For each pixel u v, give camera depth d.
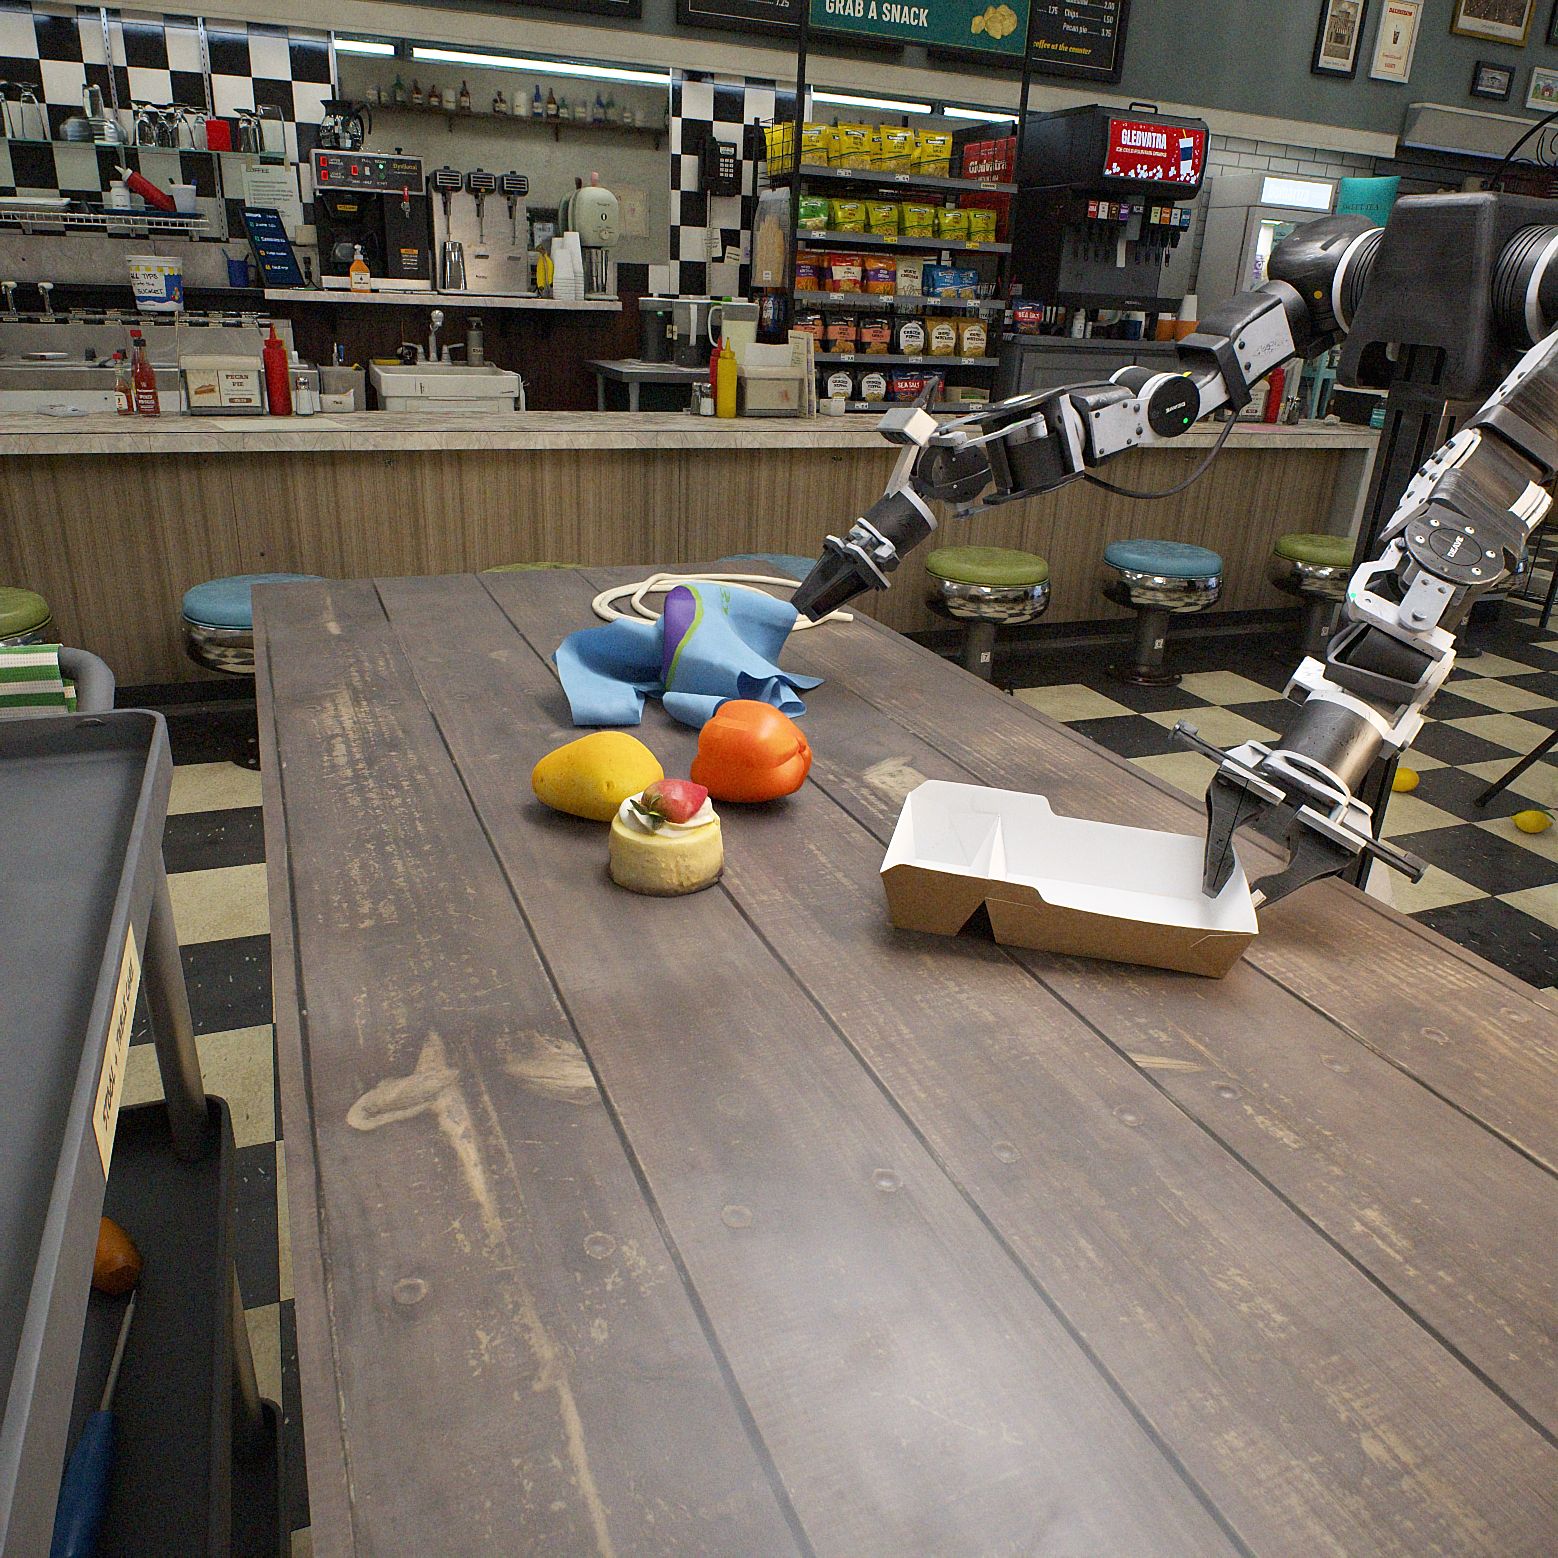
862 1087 0.594
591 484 3.410
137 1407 0.722
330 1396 0.415
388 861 0.798
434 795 0.902
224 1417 0.694
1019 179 5.116
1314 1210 0.525
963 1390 0.430
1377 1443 0.416
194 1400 0.729
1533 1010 0.687
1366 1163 0.556
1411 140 6.107
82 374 3.993
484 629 1.332
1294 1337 0.459
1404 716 0.751
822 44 4.875
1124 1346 0.452
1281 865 0.855
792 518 3.685
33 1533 0.308
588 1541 0.371
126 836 0.715
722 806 0.908
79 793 0.769
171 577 3.084
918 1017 0.654
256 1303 1.391
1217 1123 0.579
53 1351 0.350
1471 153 6.277
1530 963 2.277
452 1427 0.406
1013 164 5.112
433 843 0.826
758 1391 0.426
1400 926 0.777
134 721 0.825
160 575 3.072
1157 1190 0.533
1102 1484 0.397
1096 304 5.338
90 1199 0.423
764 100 5.129
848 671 1.246
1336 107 5.893
